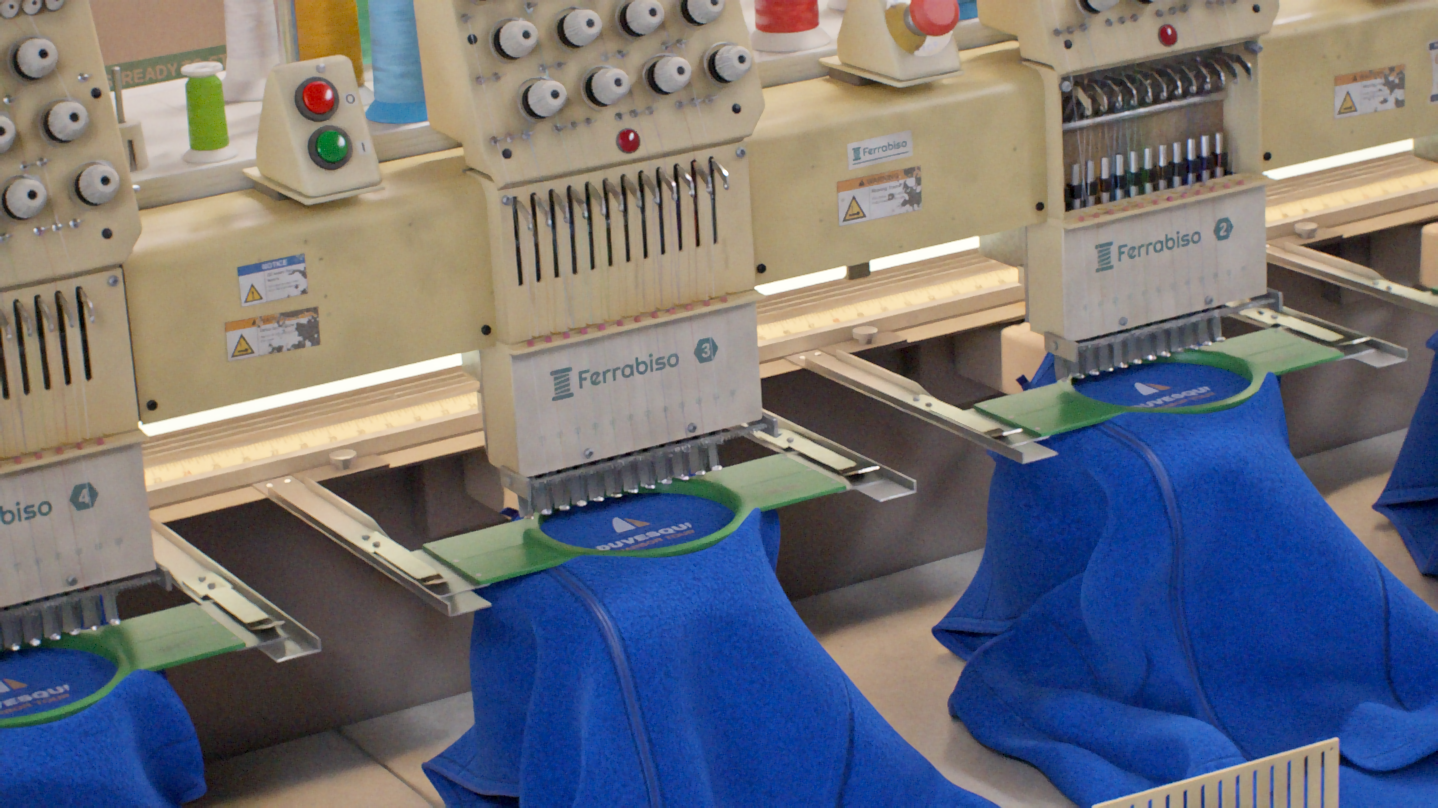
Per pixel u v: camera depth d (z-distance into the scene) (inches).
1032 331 109.28
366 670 112.95
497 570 96.82
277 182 95.19
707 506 102.14
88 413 90.76
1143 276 108.73
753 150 100.74
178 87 106.68
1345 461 131.88
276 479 105.92
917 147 103.82
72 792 87.68
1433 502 124.97
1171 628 107.12
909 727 110.26
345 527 101.46
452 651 114.52
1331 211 126.41
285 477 106.06
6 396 90.65
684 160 98.62
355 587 111.94
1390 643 107.64
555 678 95.92
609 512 102.17
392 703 113.79
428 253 95.89
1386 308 133.19
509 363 97.43
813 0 106.80
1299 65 111.06
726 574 97.49
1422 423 122.09
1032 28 105.82
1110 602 105.27
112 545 92.10
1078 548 110.34
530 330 97.33
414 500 111.99
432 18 97.20
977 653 109.18
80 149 89.71
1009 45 109.43
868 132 102.73
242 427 107.32
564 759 96.64
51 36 89.63
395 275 95.52
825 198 102.51
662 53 98.05
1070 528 110.09
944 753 108.18
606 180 97.39
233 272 92.87
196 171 96.48
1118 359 110.81
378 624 112.75
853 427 120.97
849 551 122.24
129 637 93.43
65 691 91.18
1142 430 105.95
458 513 111.92
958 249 115.72
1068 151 108.46
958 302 118.30
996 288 119.11
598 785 94.33
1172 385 110.62
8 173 88.72
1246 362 110.99
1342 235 125.39
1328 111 112.21
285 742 111.82
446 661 114.50
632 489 102.02
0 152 88.12
